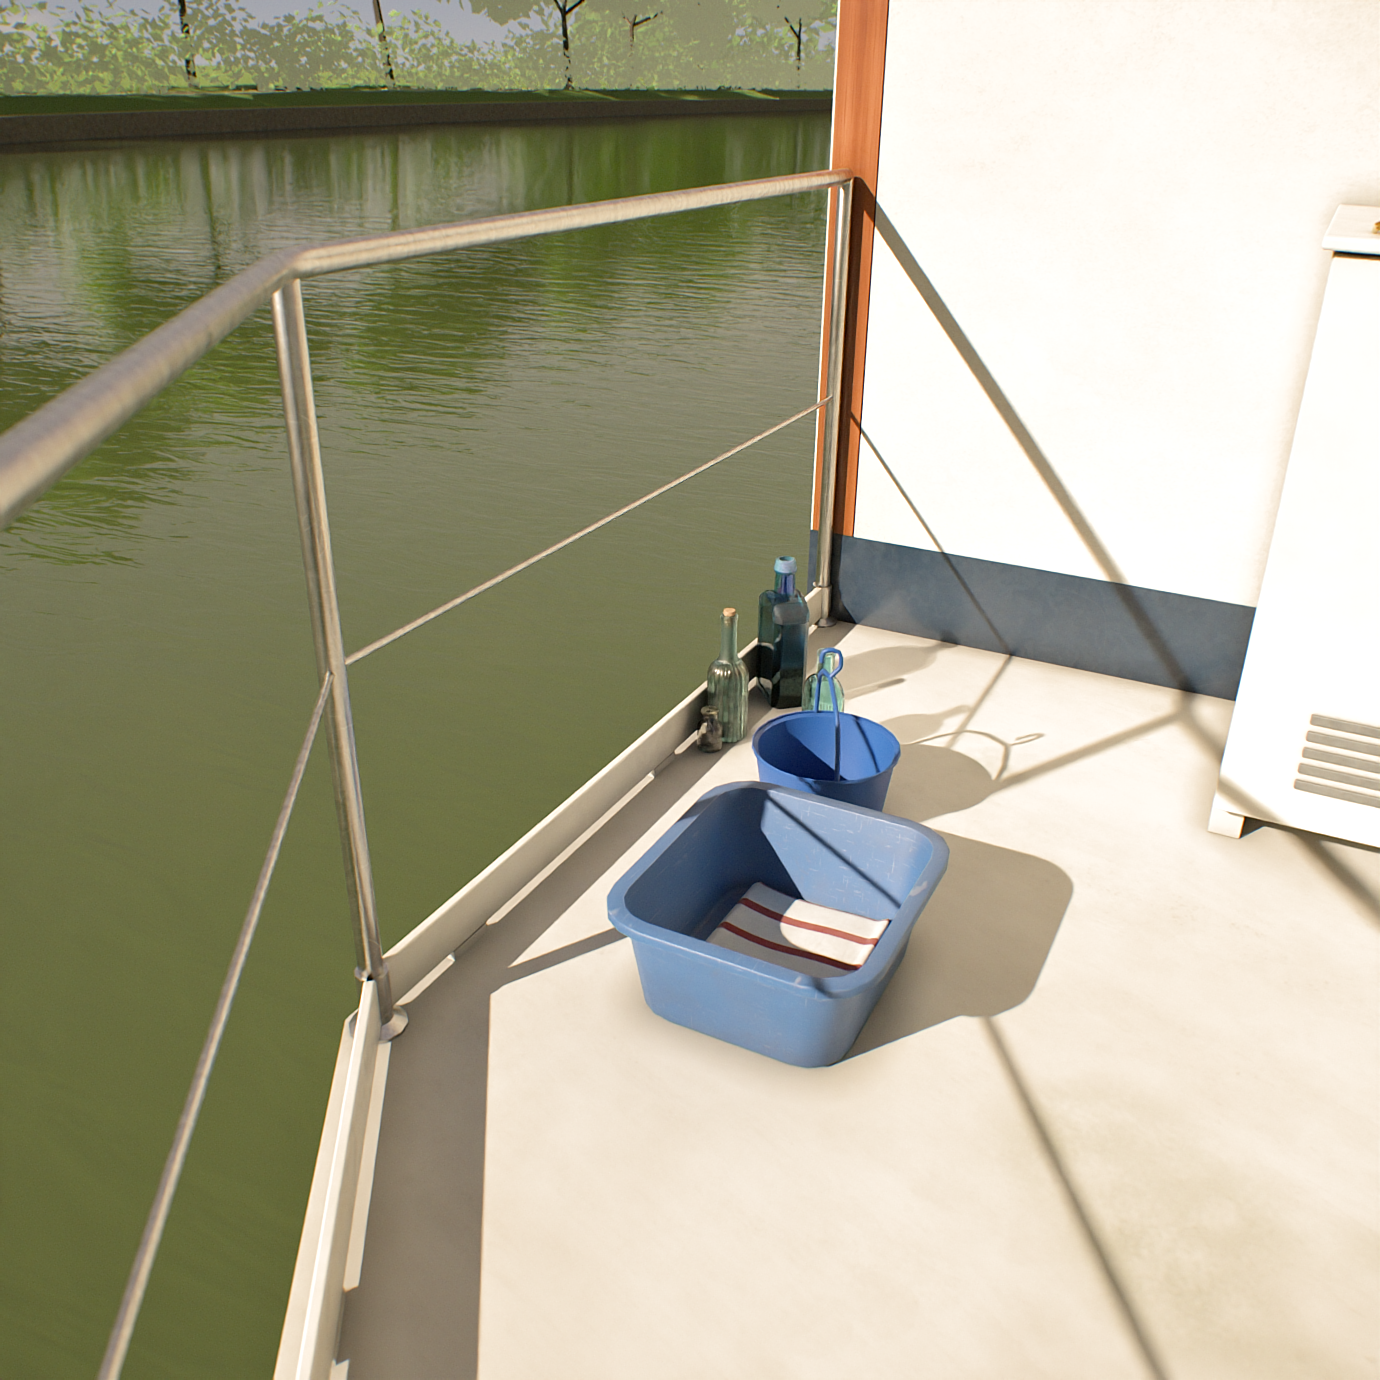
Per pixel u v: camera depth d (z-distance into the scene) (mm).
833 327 1985
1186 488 1862
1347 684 1422
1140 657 1995
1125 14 1658
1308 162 1627
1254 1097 1184
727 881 1464
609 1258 1015
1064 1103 1176
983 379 1939
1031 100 1753
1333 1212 1060
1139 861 1546
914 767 1752
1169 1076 1209
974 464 1998
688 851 1373
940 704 1930
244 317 767
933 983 1333
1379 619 1379
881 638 2154
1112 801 1675
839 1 1818
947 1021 1279
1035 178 1791
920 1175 1096
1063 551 1987
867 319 1989
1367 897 1480
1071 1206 1066
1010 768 1752
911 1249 1026
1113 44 1678
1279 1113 1165
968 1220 1053
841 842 1413
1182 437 1837
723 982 1200
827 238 1965
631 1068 1213
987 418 1960
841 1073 1210
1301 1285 994
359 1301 974
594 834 1587
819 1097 1181
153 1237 549
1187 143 1684
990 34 1743
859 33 1823
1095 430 1891
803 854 1440
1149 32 1653
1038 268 1837
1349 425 1318
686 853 1369
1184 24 1631
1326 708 1443
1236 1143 1131
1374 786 1448
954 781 1718
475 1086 1188
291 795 891
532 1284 991
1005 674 2030
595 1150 1118
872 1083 1198
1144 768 1757
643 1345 944
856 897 1424
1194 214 1714
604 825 1607
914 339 1964
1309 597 1405
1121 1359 935
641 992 1314
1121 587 1965
